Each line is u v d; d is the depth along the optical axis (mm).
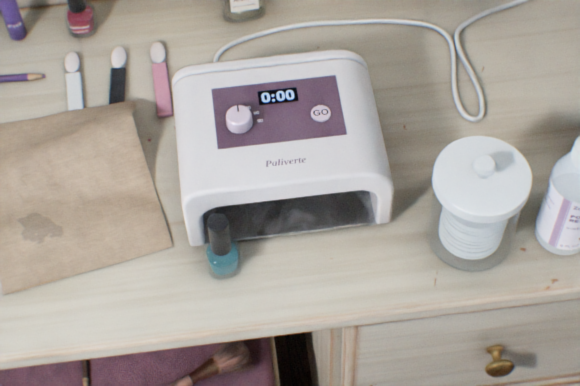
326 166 927
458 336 1037
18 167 1027
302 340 1771
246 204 1006
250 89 977
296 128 950
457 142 927
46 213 1011
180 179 941
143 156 1032
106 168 1022
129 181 1026
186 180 929
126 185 1026
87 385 1242
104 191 1023
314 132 947
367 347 1032
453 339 1041
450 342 1046
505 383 1164
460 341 1047
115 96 1086
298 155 934
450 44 1116
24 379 1255
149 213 1004
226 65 995
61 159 1025
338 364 1103
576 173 886
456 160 916
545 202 939
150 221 999
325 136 944
